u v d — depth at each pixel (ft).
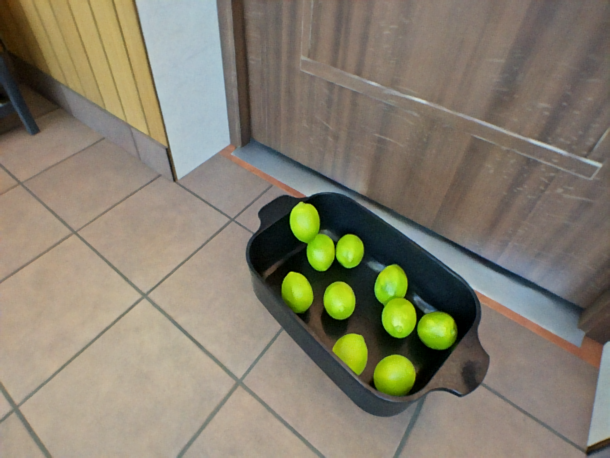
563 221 1.752
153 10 1.937
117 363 1.767
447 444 1.552
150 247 2.241
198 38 2.250
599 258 1.740
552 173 1.668
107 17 2.041
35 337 1.851
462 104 1.752
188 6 2.096
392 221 2.379
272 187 2.612
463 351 1.493
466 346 1.508
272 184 2.643
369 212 2.013
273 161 2.779
